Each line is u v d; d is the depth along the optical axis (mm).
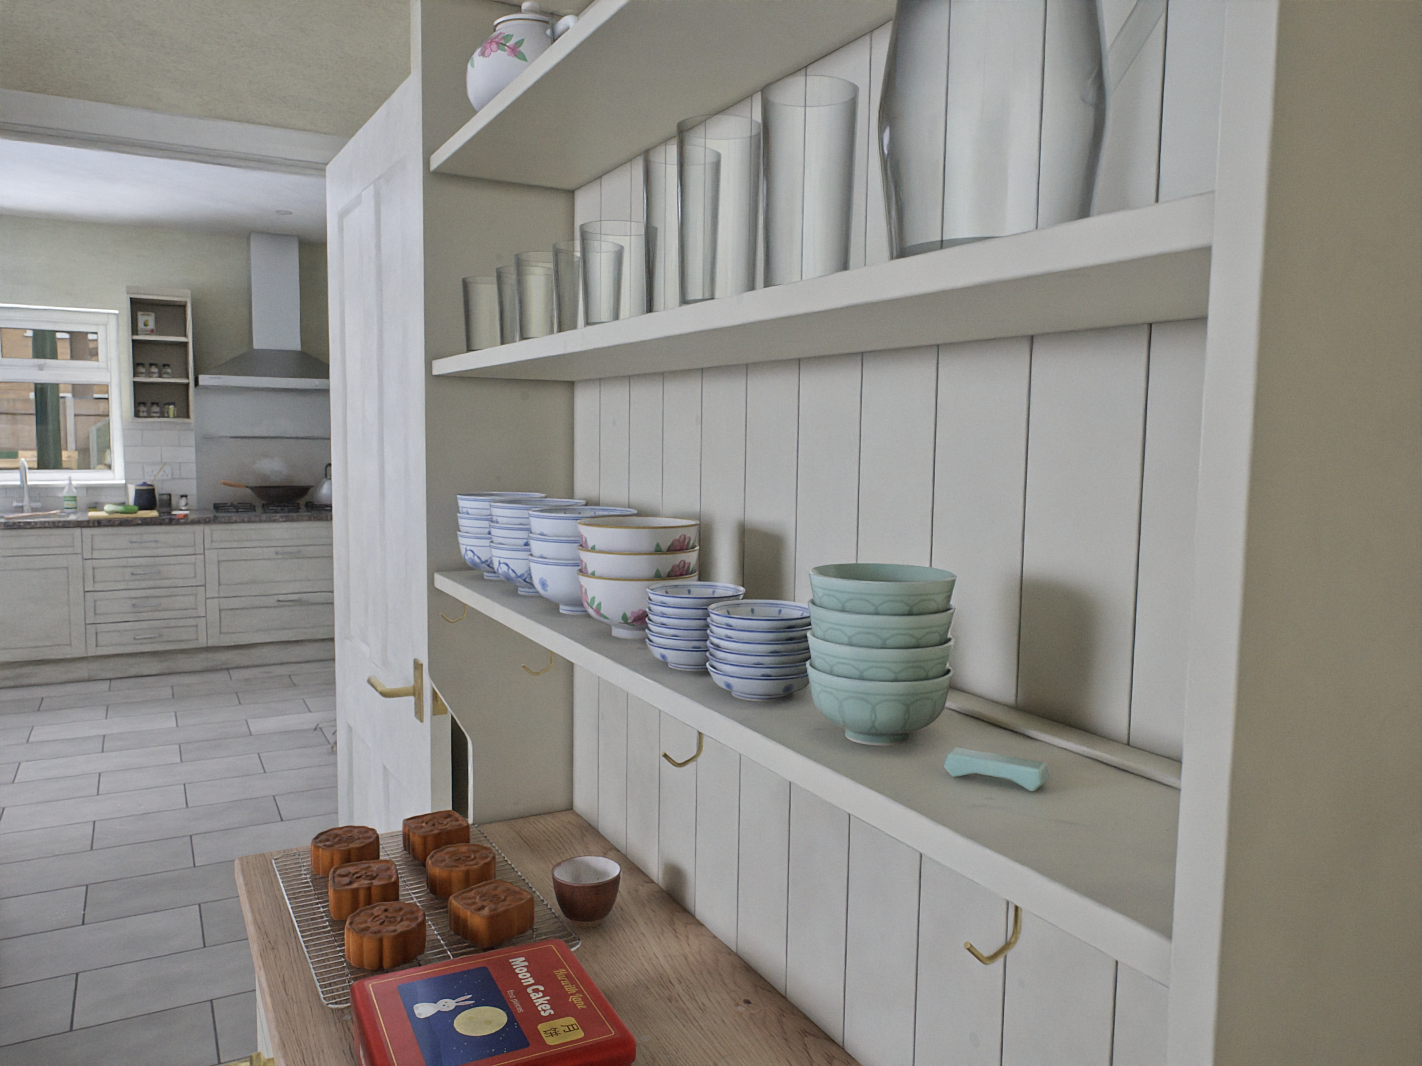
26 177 5001
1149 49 625
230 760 4483
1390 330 386
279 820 3809
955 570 789
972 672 776
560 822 1474
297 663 6338
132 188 5202
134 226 6200
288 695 5581
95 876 3315
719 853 1133
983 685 766
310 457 6787
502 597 1192
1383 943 421
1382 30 367
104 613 5801
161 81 2086
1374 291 379
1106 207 656
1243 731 365
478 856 1222
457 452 1398
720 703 739
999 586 749
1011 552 737
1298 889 389
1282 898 385
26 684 5695
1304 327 361
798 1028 972
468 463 1406
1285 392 359
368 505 2005
